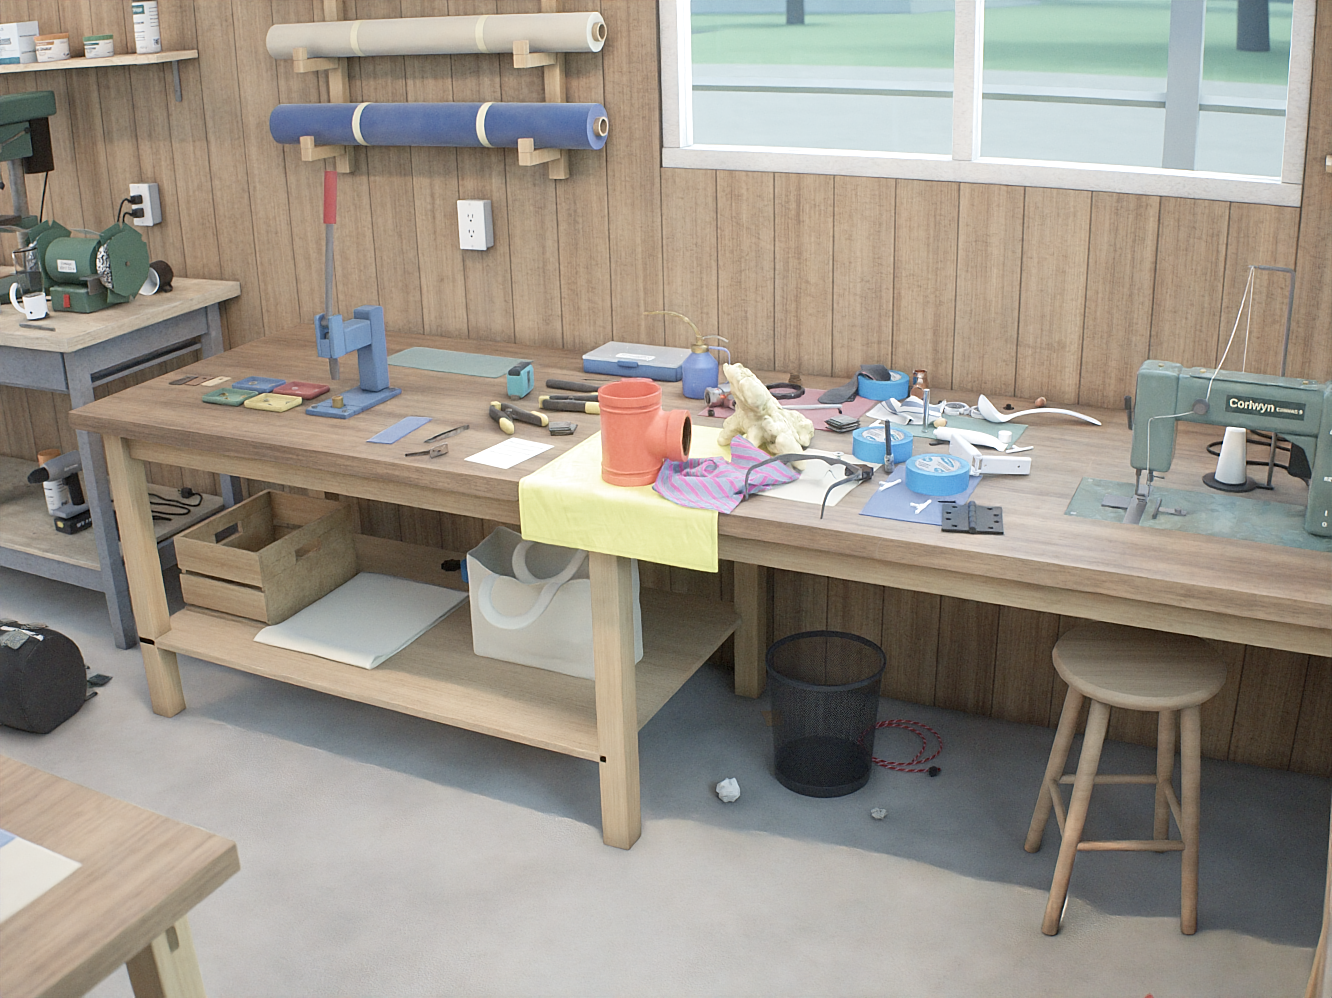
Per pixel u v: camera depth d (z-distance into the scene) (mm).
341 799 3008
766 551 2451
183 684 3514
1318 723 2902
